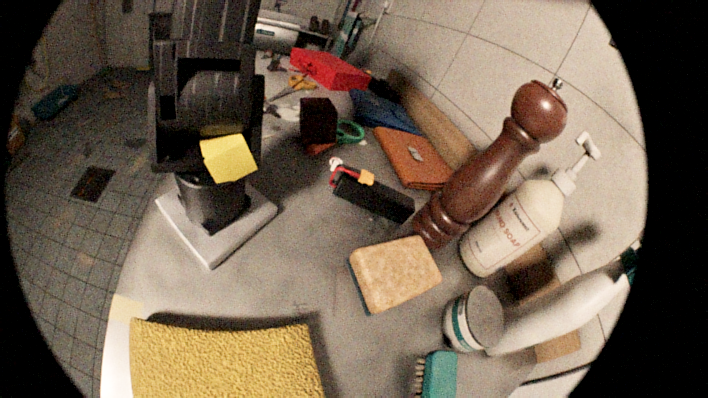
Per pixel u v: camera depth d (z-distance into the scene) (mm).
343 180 246
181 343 93
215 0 75
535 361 148
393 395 119
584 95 155
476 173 188
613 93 99
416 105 601
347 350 144
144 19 1584
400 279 177
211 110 111
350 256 197
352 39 1161
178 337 94
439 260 246
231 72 109
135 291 115
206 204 141
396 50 772
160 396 61
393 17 804
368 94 536
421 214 262
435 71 545
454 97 473
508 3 261
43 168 667
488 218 236
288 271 182
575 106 176
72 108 1123
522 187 192
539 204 162
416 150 382
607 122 120
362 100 480
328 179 286
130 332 81
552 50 196
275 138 313
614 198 112
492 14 315
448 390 105
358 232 240
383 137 383
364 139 400
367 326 164
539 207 161
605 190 129
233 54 97
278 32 1793
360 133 395
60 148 839
